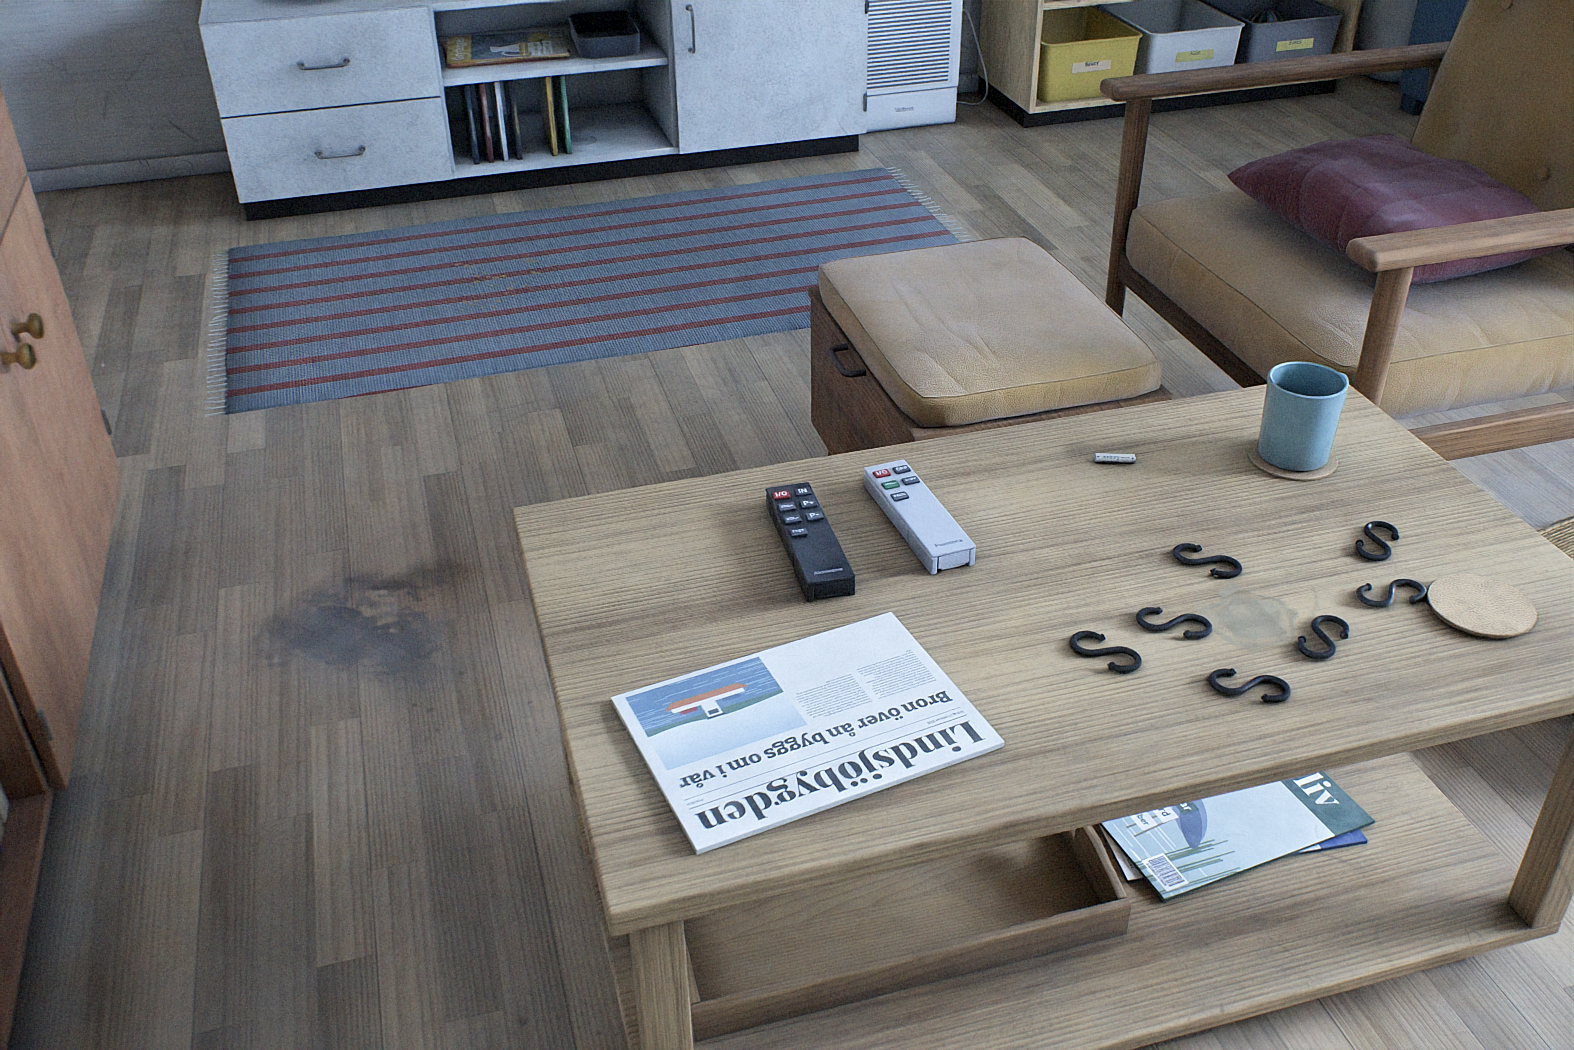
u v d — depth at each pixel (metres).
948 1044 1.410
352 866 1.735
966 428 1.871
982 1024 1.429
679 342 2.849
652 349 2.829
